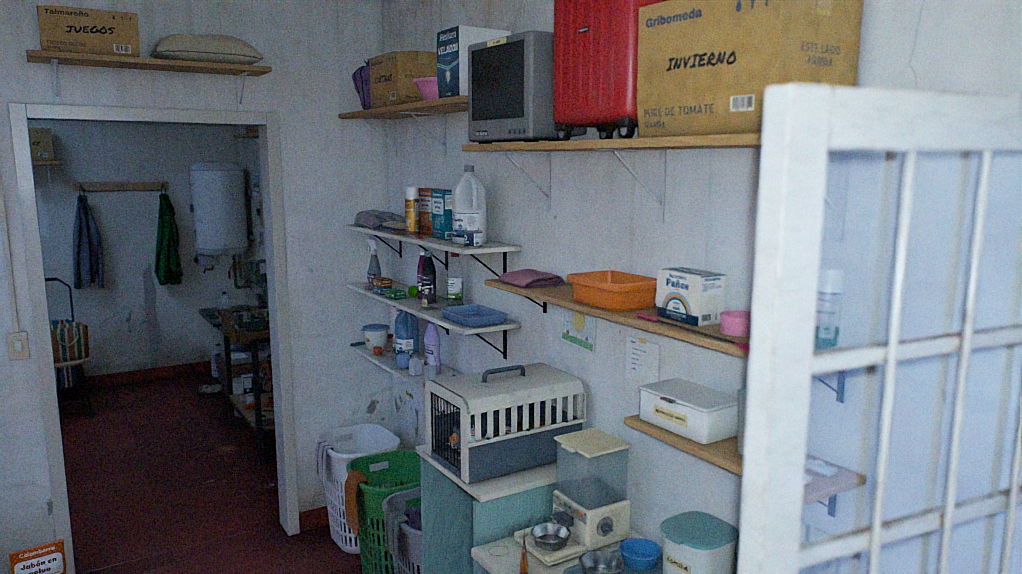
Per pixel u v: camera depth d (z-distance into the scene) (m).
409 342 3.578
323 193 3.760
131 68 3.232
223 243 6.318
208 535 3.929
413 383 3.233
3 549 3.263
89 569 3.610
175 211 6.589
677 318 1.998
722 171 1.989
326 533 3.947
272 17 3.513
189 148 6.574
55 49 2.907
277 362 3.798
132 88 3.258
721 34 1.586
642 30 1.777
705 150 2.033
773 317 0.863
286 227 3.688
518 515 2.374
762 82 1.514
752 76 1.532
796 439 0.903
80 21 2.935
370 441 4.012
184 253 6.677
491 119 2.393
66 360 5.573
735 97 1.571
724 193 1.989
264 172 3.676
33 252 3.150
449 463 2.450
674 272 1.994
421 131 3.518
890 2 1.567
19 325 3.171
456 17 3.135
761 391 0.889
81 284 6.297
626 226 2.336
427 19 3.362
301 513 3.949
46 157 5.823
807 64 1.530
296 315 3.779
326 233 3.797
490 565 2.197
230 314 5.263
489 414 2.352
